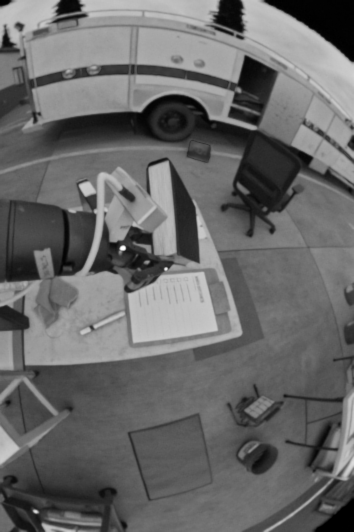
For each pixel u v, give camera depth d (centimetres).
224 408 103.8
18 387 103.1
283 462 74.6
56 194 179.7
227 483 73.9
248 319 131.2
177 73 130.7
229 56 92.7
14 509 36.7
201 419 100.9
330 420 83.8
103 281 59.5
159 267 24.4
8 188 187.6
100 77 130.3
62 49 80.5
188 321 54.9
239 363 117.6
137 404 105.4
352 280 157.5
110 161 208.6
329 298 143.0
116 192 19.0
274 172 104.2
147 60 113.4
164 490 74.1
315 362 114.2
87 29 60.4
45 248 15.2
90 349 50.6
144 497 71.6
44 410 98.4
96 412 101.5
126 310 55.6
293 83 89.5
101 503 54.7
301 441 81.3
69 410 95.6
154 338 52.4
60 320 53.5
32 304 55.0
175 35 75.4
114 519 48.6
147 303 56.7
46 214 15.3
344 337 122.3
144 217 16.4
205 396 108.0
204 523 51.6
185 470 82.9
